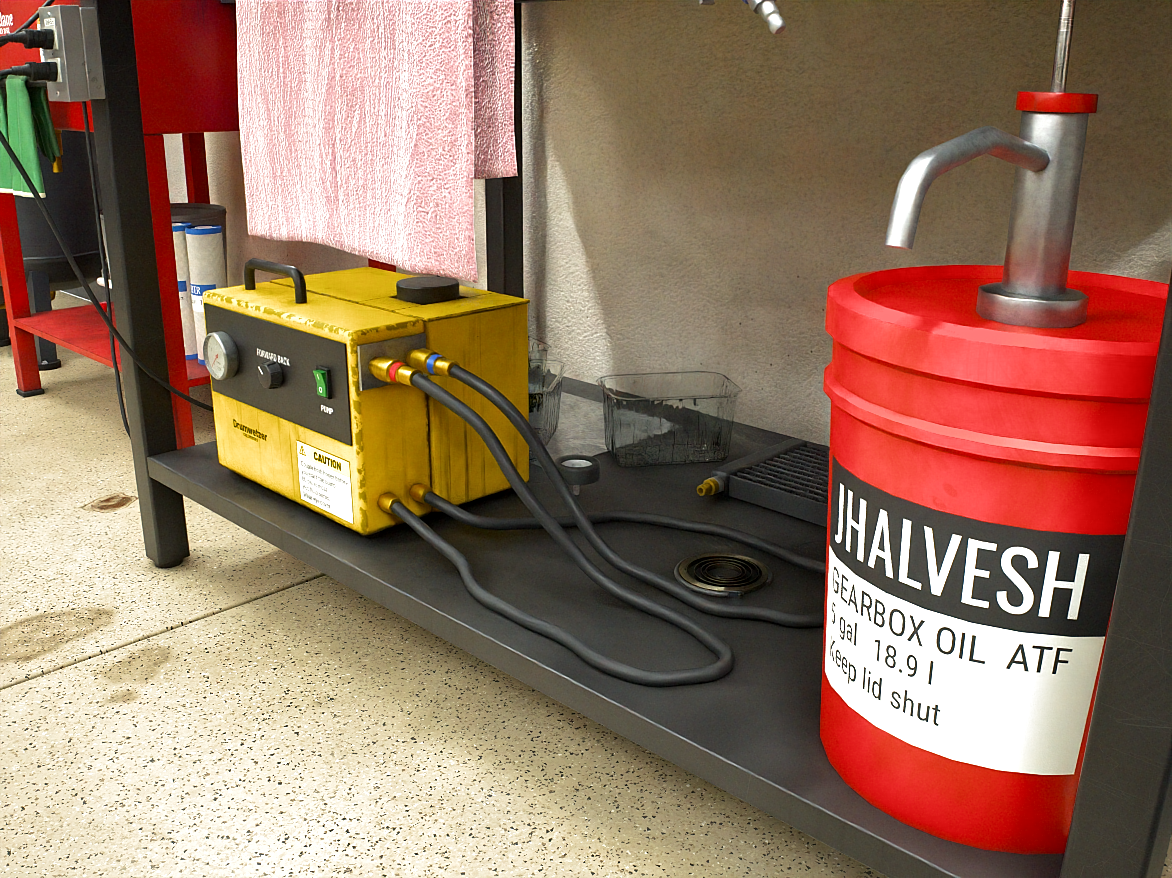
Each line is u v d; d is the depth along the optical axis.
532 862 1.006
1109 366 0.618
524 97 1.926
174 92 1.773
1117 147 1.265
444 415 1.278
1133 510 0.596
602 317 1.914
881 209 1.497
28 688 1.275
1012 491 0.665
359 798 1.093
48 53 1.347
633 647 1.030
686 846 1.030
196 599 1.504
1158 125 1.228
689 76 1.670
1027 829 0.743
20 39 1.300
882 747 0.782
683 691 0.957
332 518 1.274
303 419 1.265
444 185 0.800
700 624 1.046
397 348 1.201
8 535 1.702
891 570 0.736
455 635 1.084
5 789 1.091
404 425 1.238
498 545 1.251
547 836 1.042
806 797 0.815
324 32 0.850
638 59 1.731
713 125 1.660
